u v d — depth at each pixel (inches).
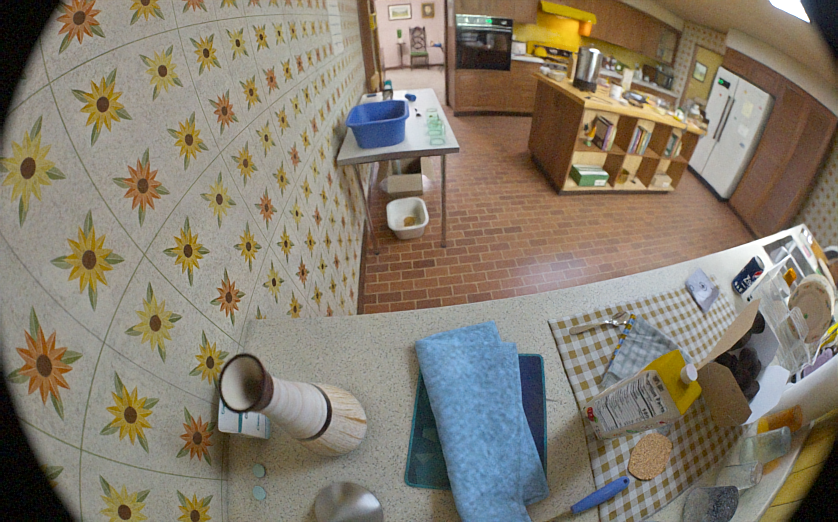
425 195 87.24
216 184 15.18
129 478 3.24
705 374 11.33
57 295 2.76
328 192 43.67
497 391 14.45
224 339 14.60
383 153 47.25
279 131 25.36
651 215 79.45
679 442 9.84
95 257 5.15
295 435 8.41
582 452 11.42
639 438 11.04
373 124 43.95
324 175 41.80
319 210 38.69
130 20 3.76
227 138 16.10
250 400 6.81
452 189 89.08
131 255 7.52
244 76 17.05
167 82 8.54
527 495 10.09
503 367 15.46
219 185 15.55
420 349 16.29
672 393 6.90
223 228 16.08
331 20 41.03
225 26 12.37
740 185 73.33
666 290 18.42
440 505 10.25
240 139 17.97
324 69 40.25
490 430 12.88
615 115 69.74
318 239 37.41
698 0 40.15
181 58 9.05
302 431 8.34
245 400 6.52
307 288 31.56
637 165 85.62
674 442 9.99
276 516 8.80
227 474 10.02
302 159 32.40
